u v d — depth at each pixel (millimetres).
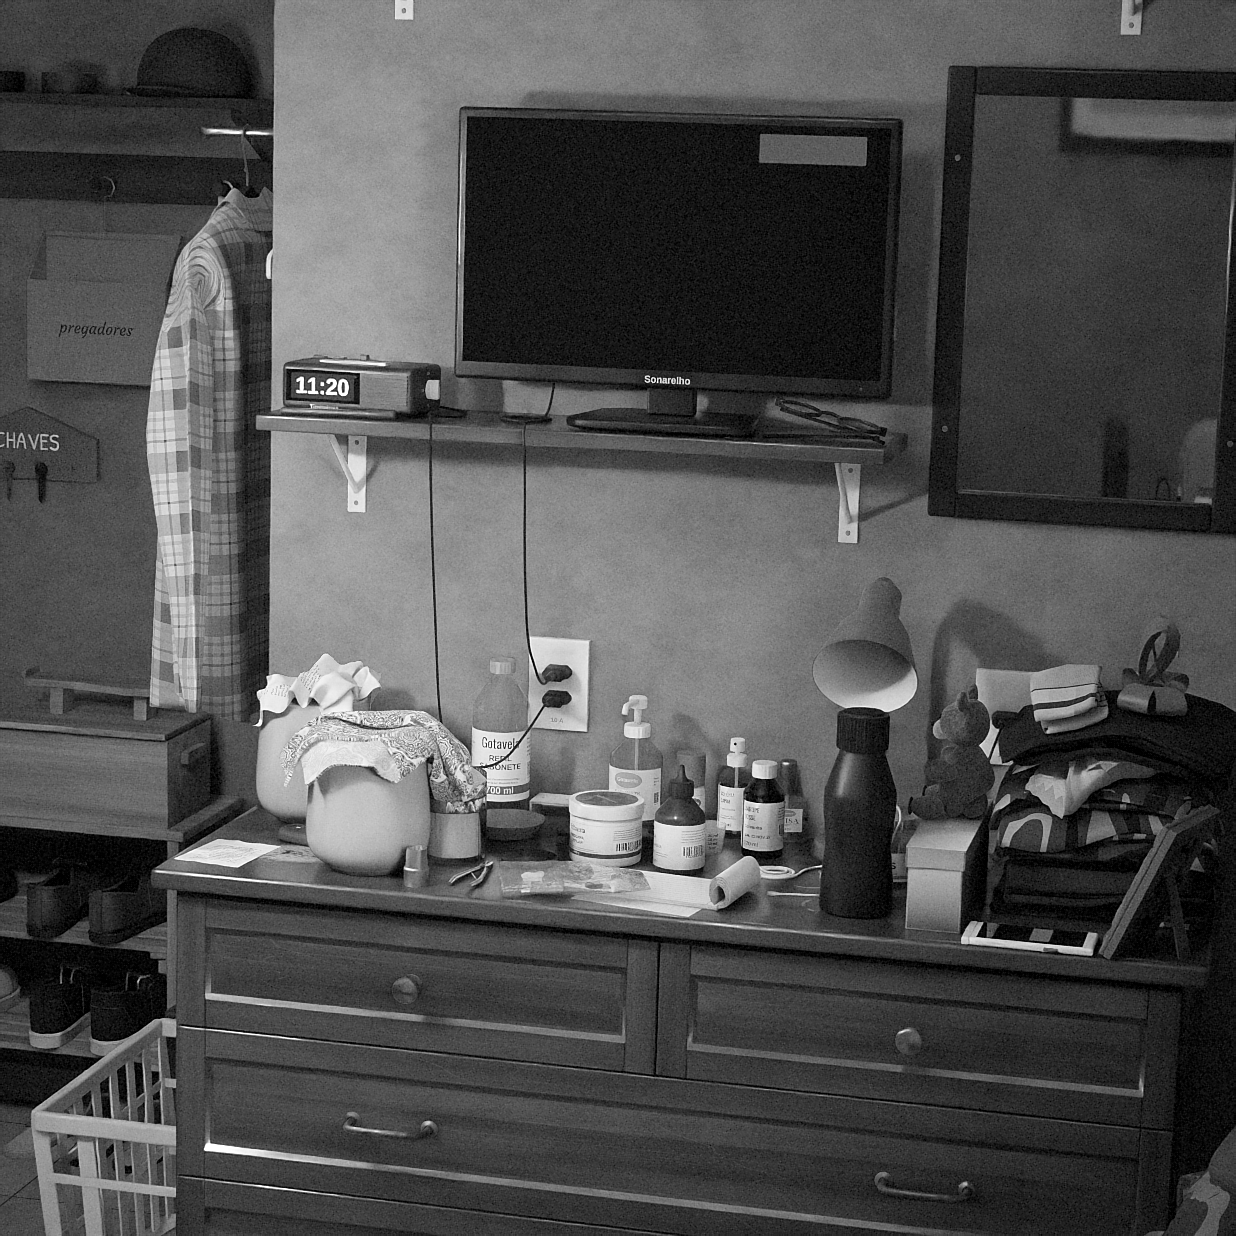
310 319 3792
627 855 3538
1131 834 3321
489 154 3589
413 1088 3463
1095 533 3591
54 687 4880
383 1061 3460
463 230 3613
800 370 3538
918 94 3558
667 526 3721
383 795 3428
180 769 4835
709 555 3714
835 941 3282
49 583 5081
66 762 4822
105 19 4892
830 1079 3329
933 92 3553
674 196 3542
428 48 3697
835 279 3510
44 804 4844
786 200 3510
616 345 3589
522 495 3761
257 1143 3524
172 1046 4636
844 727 3323
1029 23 3512
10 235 4995
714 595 3721
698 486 3703
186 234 4918
